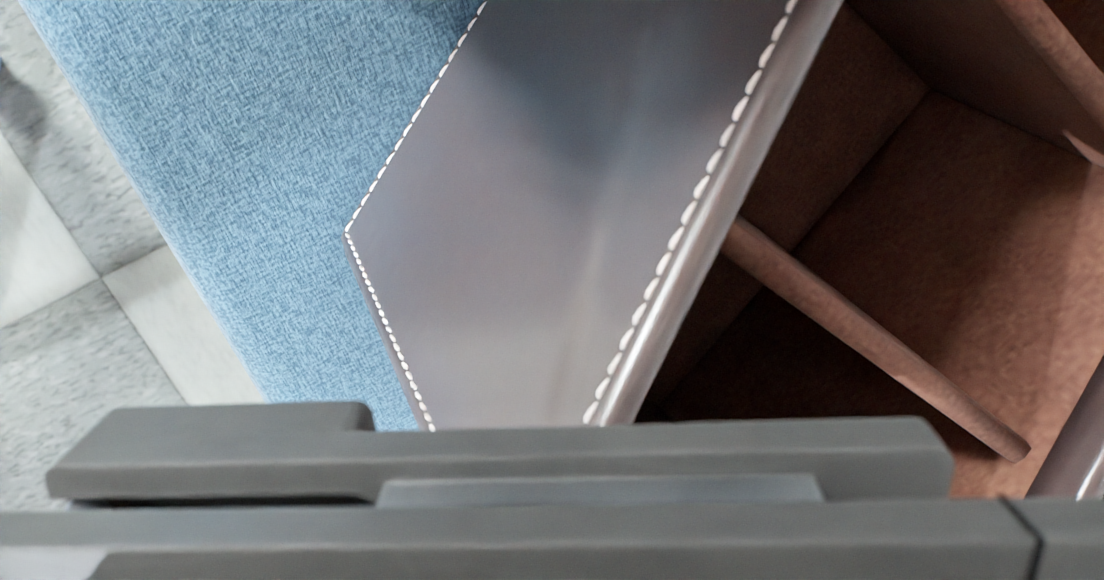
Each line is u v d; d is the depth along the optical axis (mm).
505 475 95
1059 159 197
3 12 906
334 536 83
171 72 201
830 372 227
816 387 229
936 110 226
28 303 1079
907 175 227
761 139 121
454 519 84
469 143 183
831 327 155
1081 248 188
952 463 88
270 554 83
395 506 87
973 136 216
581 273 139
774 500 87
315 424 105
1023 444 182
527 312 147
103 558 85
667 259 124
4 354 1109
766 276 146
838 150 234
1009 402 190
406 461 95
